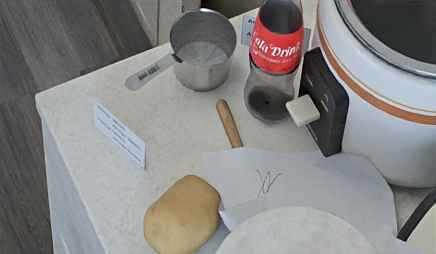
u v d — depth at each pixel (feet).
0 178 8.083
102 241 4.279
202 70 4.570
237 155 4.498
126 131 4.393
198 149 4.538
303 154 4.572
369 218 4.447
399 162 4.365
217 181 4.465
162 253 4.190
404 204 4.513
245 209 4.318
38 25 8.829
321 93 4.340
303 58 4.834
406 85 4.087
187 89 4.684
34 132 8.316
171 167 4.481
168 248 4.170
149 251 4.278
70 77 8.607
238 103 4.676
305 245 3.965
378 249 4.366
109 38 8.839
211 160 4.508
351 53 4.147
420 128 4.217
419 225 4.115
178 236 4.165
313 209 4.036
